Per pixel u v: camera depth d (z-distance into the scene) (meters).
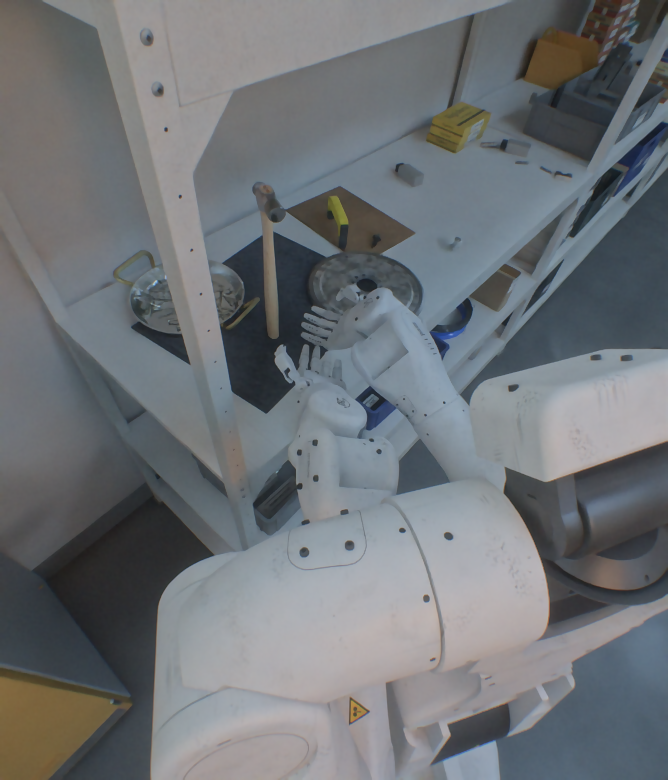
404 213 1.311
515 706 0.556
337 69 1.219
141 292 1.005
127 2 0.260
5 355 0.964
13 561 1.290
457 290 1.123
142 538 1.610
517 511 0.271
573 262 2.643
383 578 0.238
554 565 0.275
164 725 0.228
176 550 1.595
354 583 0.236
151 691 1.347
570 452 0.228
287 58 0.363
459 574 0.241
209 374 0.524
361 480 0.500
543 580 0.248
